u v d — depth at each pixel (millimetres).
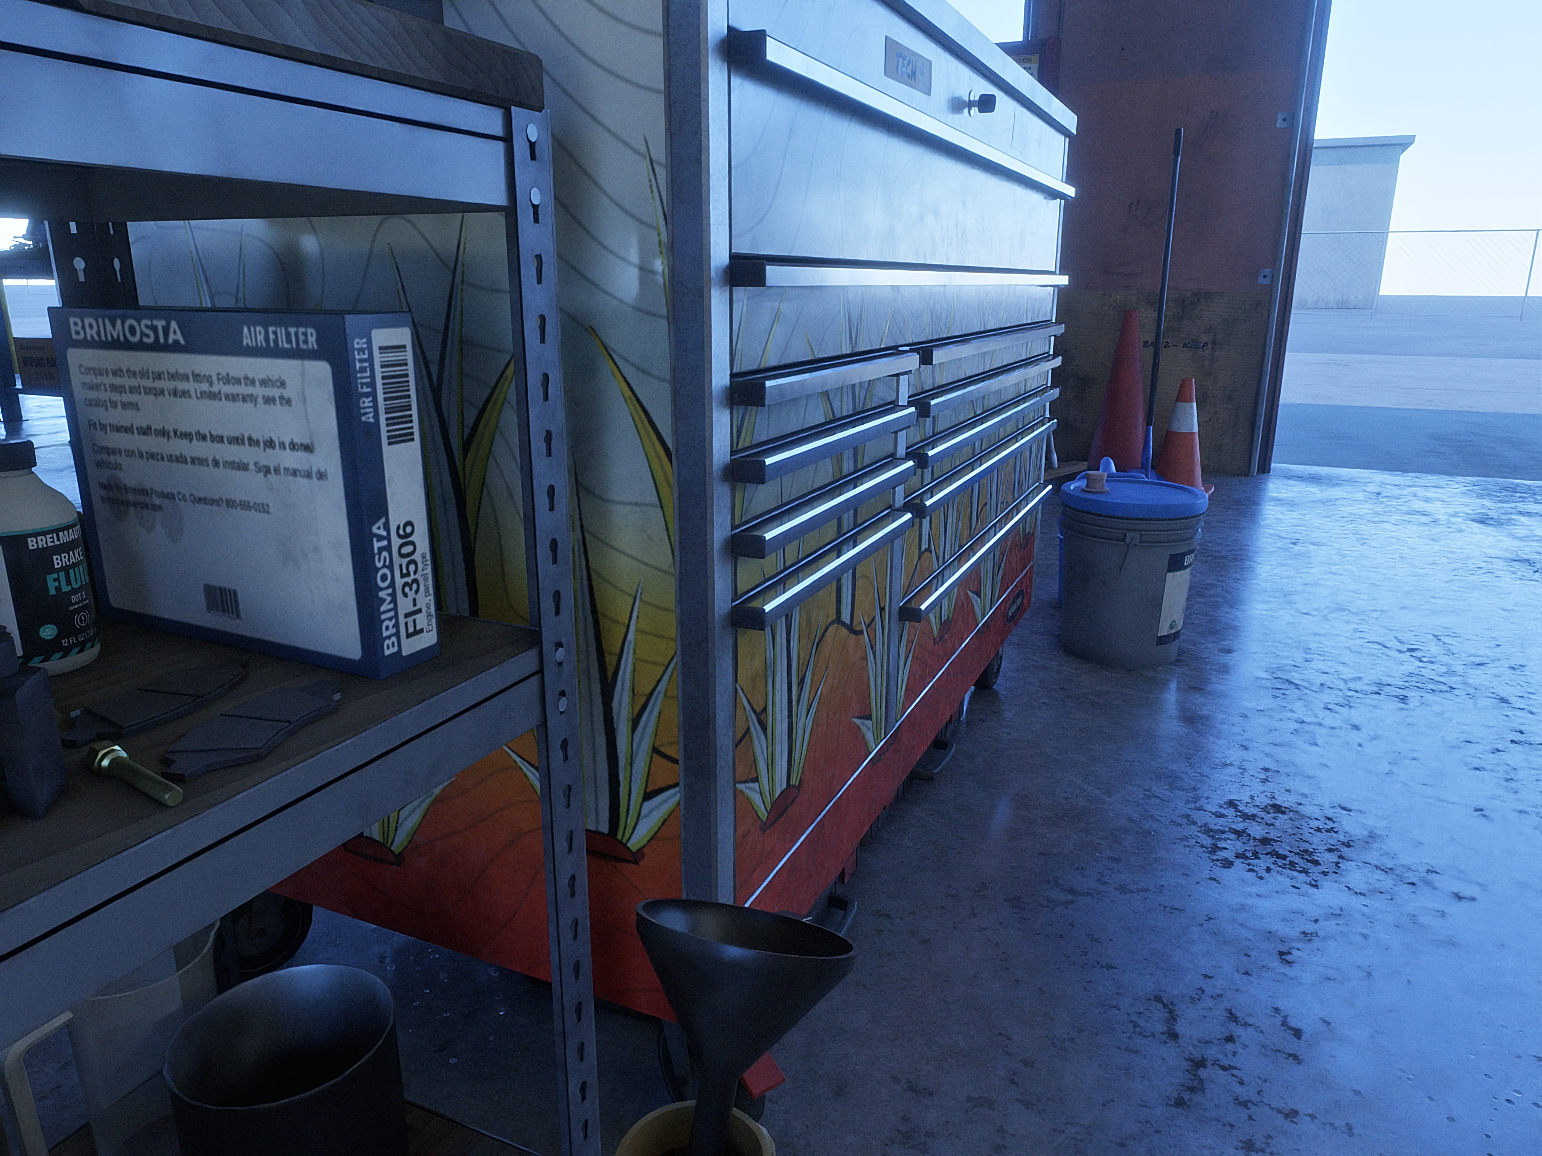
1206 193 4479
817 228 918
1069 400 4853
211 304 956
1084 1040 1165
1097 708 2072
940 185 1238
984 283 1378
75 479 4368
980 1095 1085
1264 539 3443
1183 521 2194
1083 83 4571
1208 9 4315
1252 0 4245
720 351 775
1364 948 1328
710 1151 660
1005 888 1456
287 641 705
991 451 1628
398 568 675
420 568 693
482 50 608
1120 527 2206
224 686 649
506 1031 1174
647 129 739
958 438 1353
